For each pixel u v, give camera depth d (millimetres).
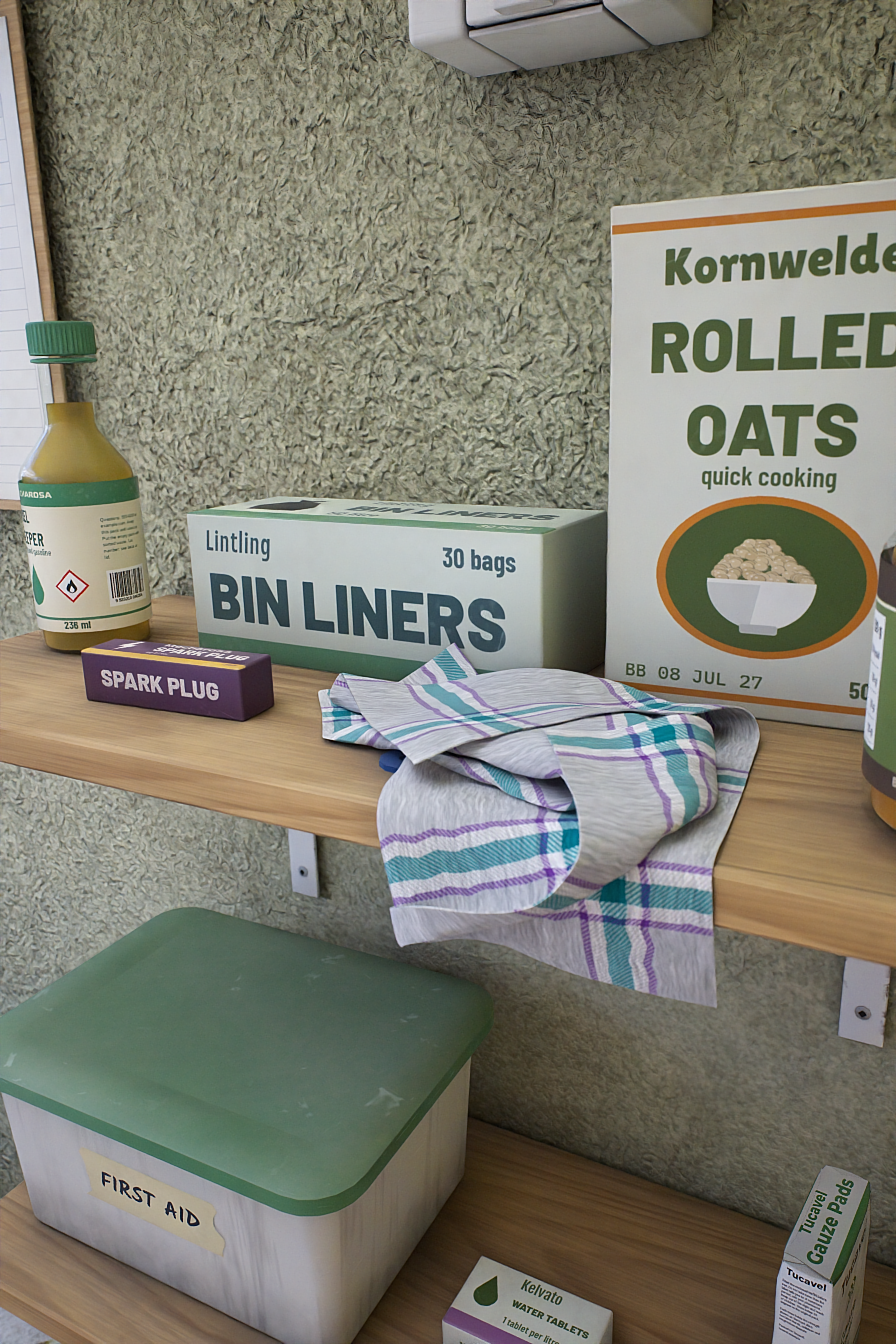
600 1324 512
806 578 398
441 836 333
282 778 373
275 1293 514
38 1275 575
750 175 465
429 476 587
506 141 515
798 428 385
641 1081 622
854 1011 537
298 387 611
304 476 627
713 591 415
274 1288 513
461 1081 599
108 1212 565
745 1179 603
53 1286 568
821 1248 453
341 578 485
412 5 452
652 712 375
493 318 543
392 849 338
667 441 408
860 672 398
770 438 390
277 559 502
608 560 432
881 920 276
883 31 427
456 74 519
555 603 448
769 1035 573
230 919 698
